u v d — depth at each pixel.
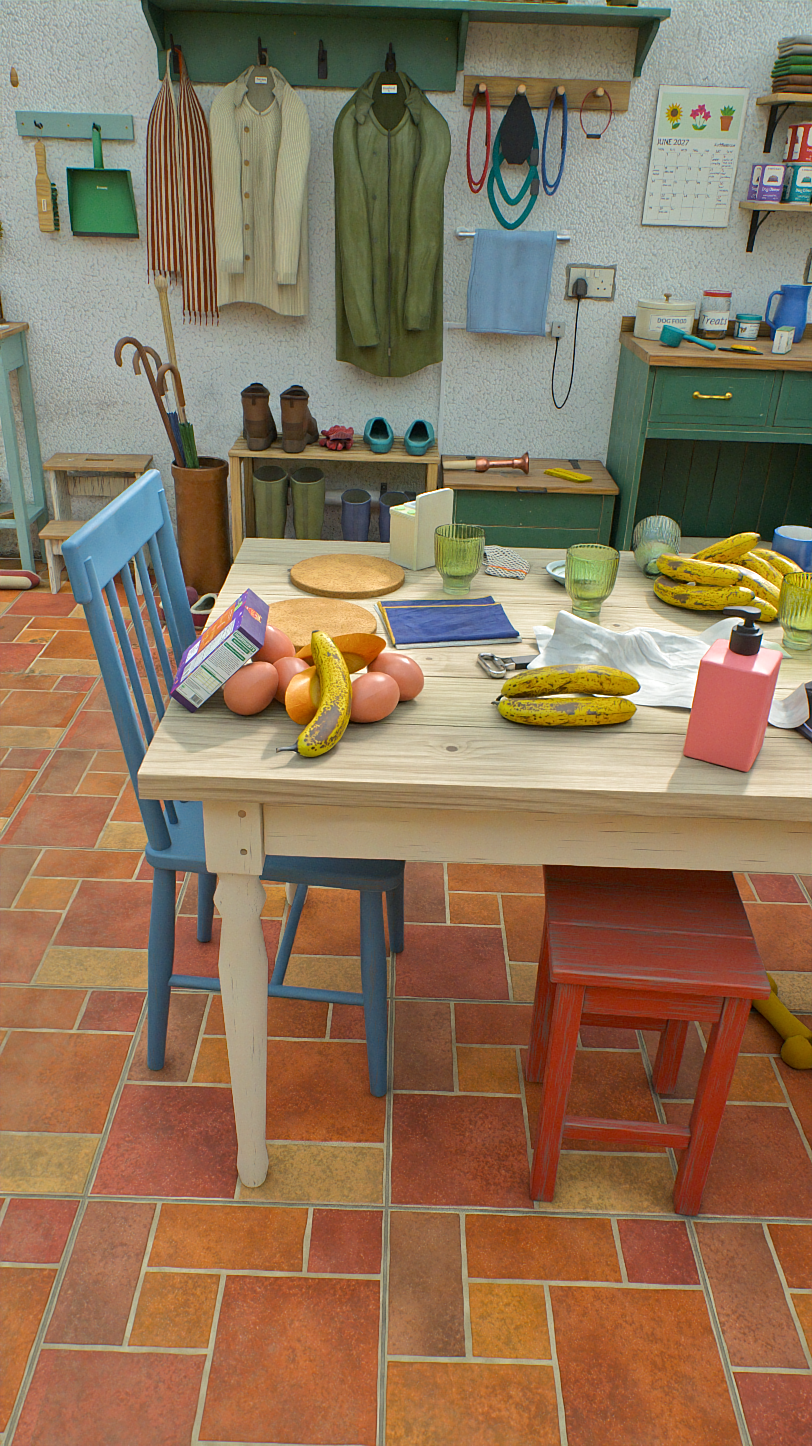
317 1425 1.289
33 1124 1.677
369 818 1.268
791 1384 1.352
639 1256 1.506
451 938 2.119
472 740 1.262
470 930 2.143
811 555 1.719
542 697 1.372
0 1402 1.301
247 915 1.329
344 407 3.757
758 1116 1.740
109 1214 1.538
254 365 3.693
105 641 1.413
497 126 3.337
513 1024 1.910
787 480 3.840
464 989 1.987
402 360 3.538
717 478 3.840
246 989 1.384
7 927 2.104
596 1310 1.432
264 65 3.228
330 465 3.856
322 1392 1.324
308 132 3.232
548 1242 1.521
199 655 1.309
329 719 1.213
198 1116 1.702
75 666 3.198
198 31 3.210
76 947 2.059
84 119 3.326
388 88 3.209
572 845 1.283
